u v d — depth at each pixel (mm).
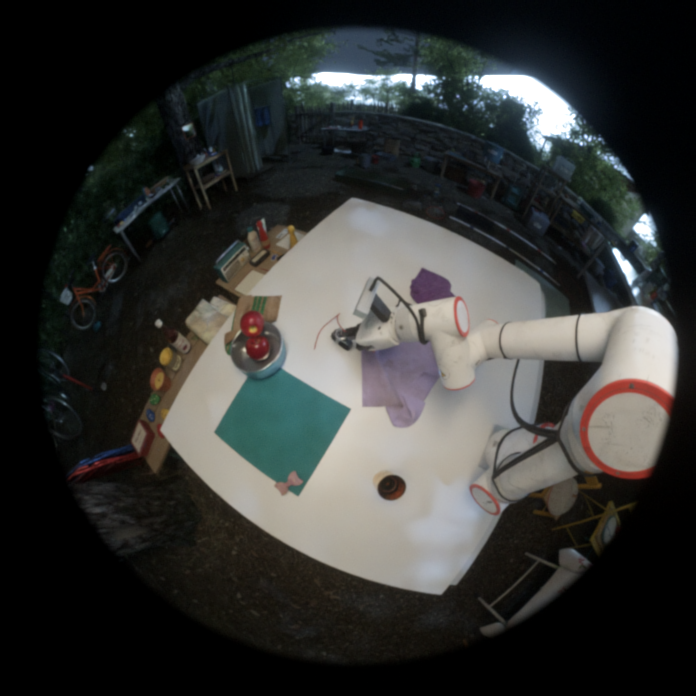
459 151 2551
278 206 2263
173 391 878
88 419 1044
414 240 954
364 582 828
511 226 2342
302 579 818
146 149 1208
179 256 1961
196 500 993
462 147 2450
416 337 468
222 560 802
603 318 178
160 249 2082
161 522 604
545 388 1388
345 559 439
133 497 526
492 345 428
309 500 524
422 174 2808
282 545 936
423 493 536
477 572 791
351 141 2771
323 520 498
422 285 819
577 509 862
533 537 849
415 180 2658
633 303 852
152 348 1460
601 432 101
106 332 1516
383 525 494
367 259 887
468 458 576
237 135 1755
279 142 2604
